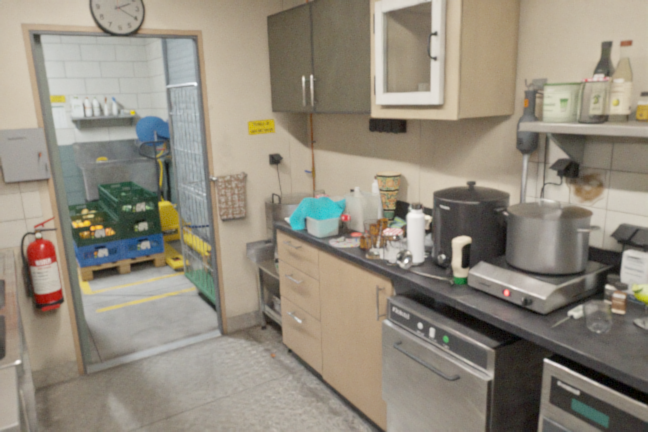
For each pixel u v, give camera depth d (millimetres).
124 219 4919
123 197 5436
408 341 2037
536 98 2088
